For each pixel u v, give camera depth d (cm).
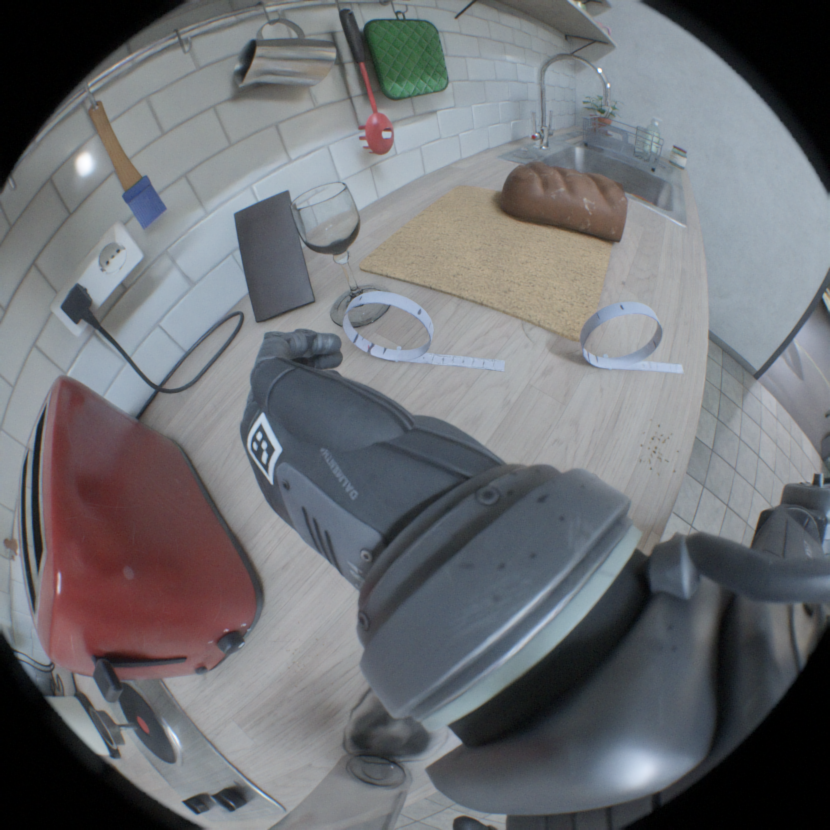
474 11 21.5
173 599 11.9
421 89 32.2
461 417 26.5
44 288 13.1
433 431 6.6
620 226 31.1
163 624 10.4
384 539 5.5
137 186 15.5
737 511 78.3
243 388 32.6
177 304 33.2
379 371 30.2
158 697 13.9
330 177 40.2
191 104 15.3
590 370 26.5
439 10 19.6
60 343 18.7
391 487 5.8
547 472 5.2
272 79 17.3
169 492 19.4
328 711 15.6
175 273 30.4
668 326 27.4
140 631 8.7
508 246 36.6
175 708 13.6
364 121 36.1
